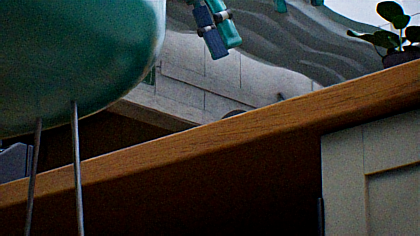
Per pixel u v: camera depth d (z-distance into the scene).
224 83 5.710
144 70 1.076
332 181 1.214
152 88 5.328
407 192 1.143
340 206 1.195
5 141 7.478
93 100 1.095
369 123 1.200
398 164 1.154
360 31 5.481
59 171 1.542
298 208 1.584
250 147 1.309
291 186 1.471
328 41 5.474
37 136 1.132
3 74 1.016
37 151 1.132
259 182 1.454
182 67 5.520
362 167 1.189
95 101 1.100
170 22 5.310
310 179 1.437
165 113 5.330
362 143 1.199
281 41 5.497
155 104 5.294
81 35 0.960
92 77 1.034
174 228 1.716
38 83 1.038
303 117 1.235
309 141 1.283
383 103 1.159
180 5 5.121
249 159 1.355
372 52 5.683
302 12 5.204
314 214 1.617
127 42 1.001
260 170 1.400
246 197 1.528
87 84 1.048
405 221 1.134
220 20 1.587
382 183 1.172
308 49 5.652
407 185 1.146
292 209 1.590
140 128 6.769
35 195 1.568
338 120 1.211
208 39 1.636
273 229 1.712
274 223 1.674
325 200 1.213
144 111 5.291
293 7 5.165
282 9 1.447
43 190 1.557
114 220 1.674
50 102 1.089
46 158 7.398
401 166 1.152
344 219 1.185
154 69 5.368
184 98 5.467
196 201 1.554
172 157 1.377
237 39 1.592
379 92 1.164
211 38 1.638
